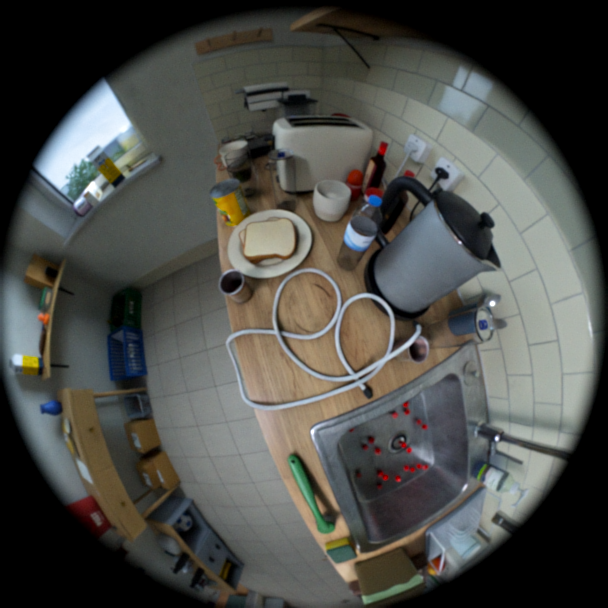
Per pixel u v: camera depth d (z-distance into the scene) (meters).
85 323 0.743
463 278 0.160
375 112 0.281
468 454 0.221
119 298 1.171
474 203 0.201
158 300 1.305
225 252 0.364
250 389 0.289
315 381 0.293
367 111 0.302
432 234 0.155
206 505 0.799
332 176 0.358
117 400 0.871
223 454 0.976
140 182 0.518
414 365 0.295
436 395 0.366
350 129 0.235
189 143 0.483
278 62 0.220
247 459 0.973
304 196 0.409
